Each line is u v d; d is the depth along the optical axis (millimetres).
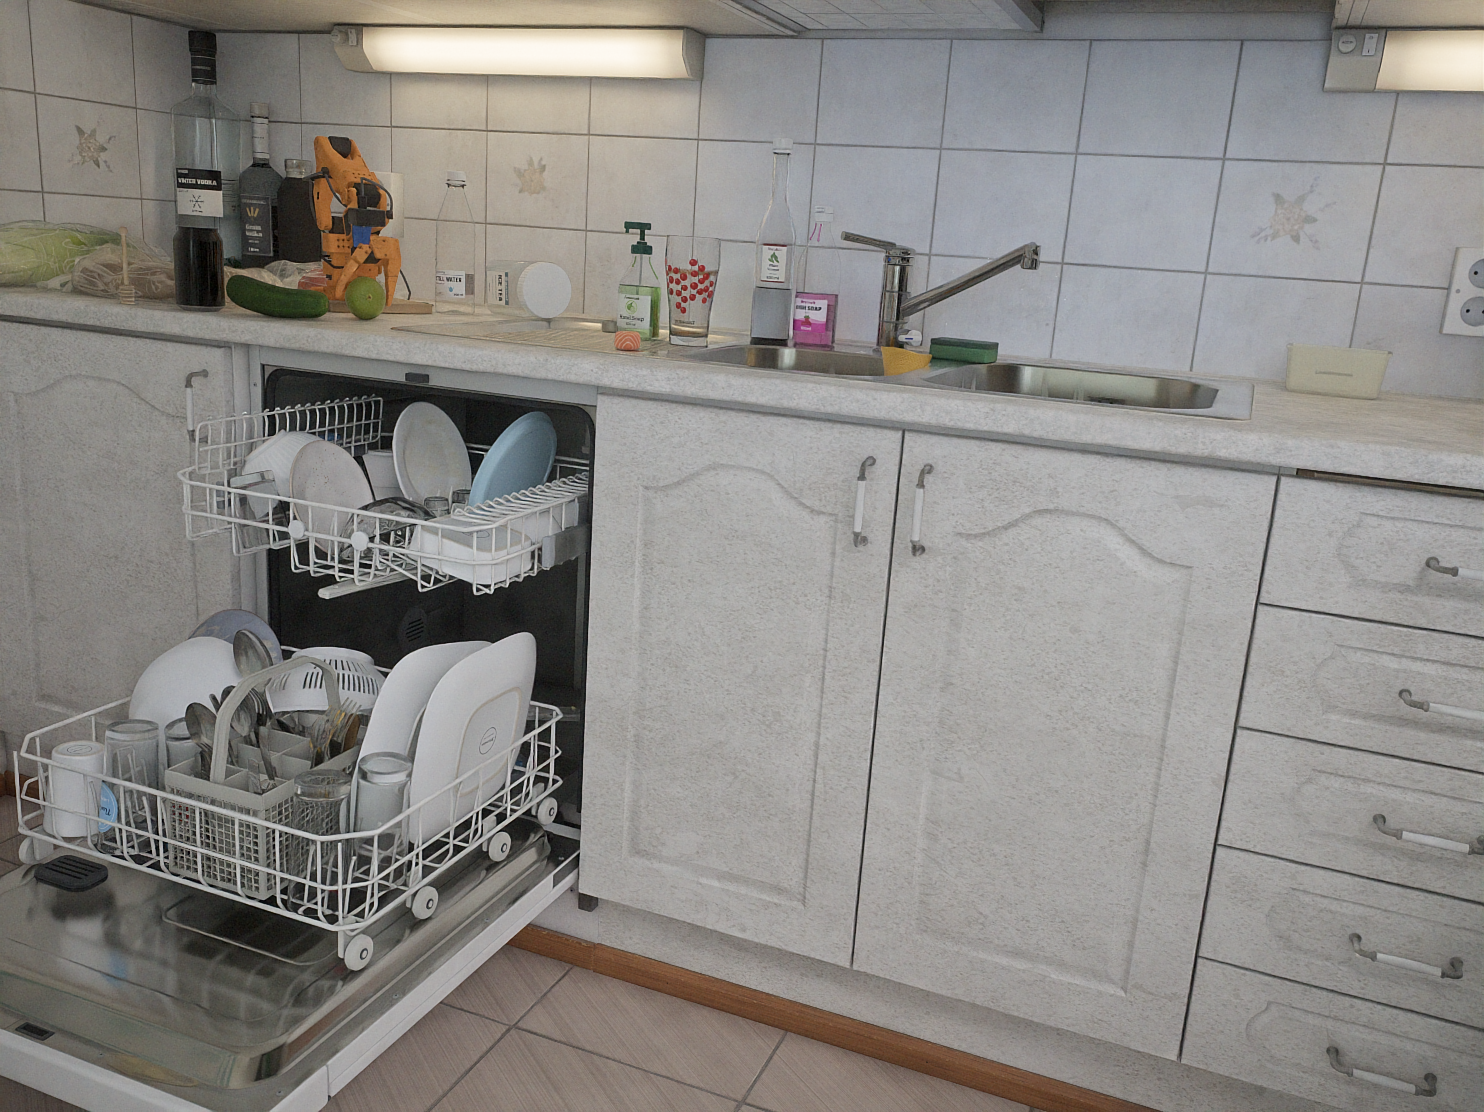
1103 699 1411
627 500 1590
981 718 1470
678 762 1640
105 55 2219
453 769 1548
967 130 1919
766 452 1504
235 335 1737
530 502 1654
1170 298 1858
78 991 1322
